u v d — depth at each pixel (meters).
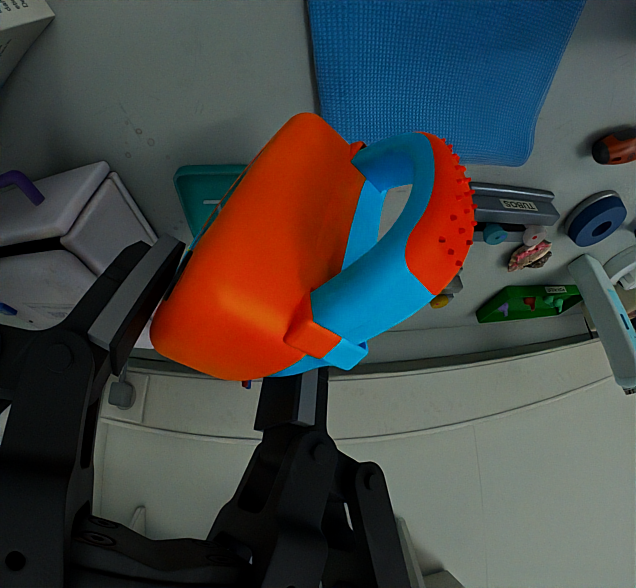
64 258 0.103
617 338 0.196
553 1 0.055
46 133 0.103
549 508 0.276
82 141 0.118
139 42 0.079
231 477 0.329
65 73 0.078
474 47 0.086
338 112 0.123
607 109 0.096
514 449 0.348
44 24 0.051
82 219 0.114
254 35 0.089
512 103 0.108
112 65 0.084
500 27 0.074
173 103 0.114
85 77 0.084
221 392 0.359
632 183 0.144
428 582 0.221
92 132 0.115
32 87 0.076
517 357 0.396
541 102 0.104
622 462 0.292
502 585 0.211
